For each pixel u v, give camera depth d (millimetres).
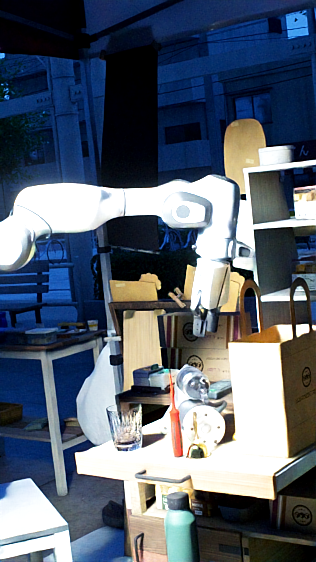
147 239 3410
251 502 2463
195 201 1876
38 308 8849
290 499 2255
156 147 3326
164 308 3185
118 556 3211
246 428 1865
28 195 1874
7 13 3079
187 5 3148
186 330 2595
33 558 2185
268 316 2441
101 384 3572
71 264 8783
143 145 3364
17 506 1993
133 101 3362
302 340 1879
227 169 2640
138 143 3377
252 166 2582
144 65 3309
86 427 3647
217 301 1965
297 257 2596
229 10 3050
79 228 1891
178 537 1818
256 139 2560
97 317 8594
